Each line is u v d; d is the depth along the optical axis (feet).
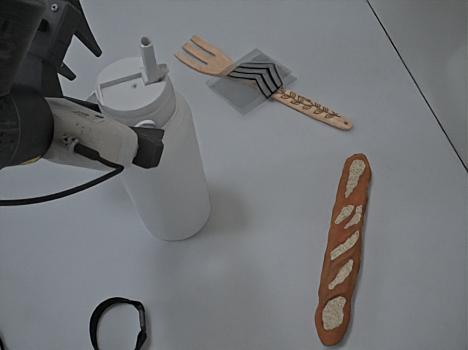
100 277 1.860
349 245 1.782
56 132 0.932
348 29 2.501
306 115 2.219
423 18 2.087
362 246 1.864
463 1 1.786
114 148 0.977
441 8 1.936
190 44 2.511
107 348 1.716
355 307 1.742
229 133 2.190
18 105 0.846
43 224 1.997
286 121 2.207
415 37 2.191
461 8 1.808
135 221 1.980
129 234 1.950
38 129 0.887
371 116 2.194
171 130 1.394
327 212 1.950
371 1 2.562
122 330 1.747
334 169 2.056
